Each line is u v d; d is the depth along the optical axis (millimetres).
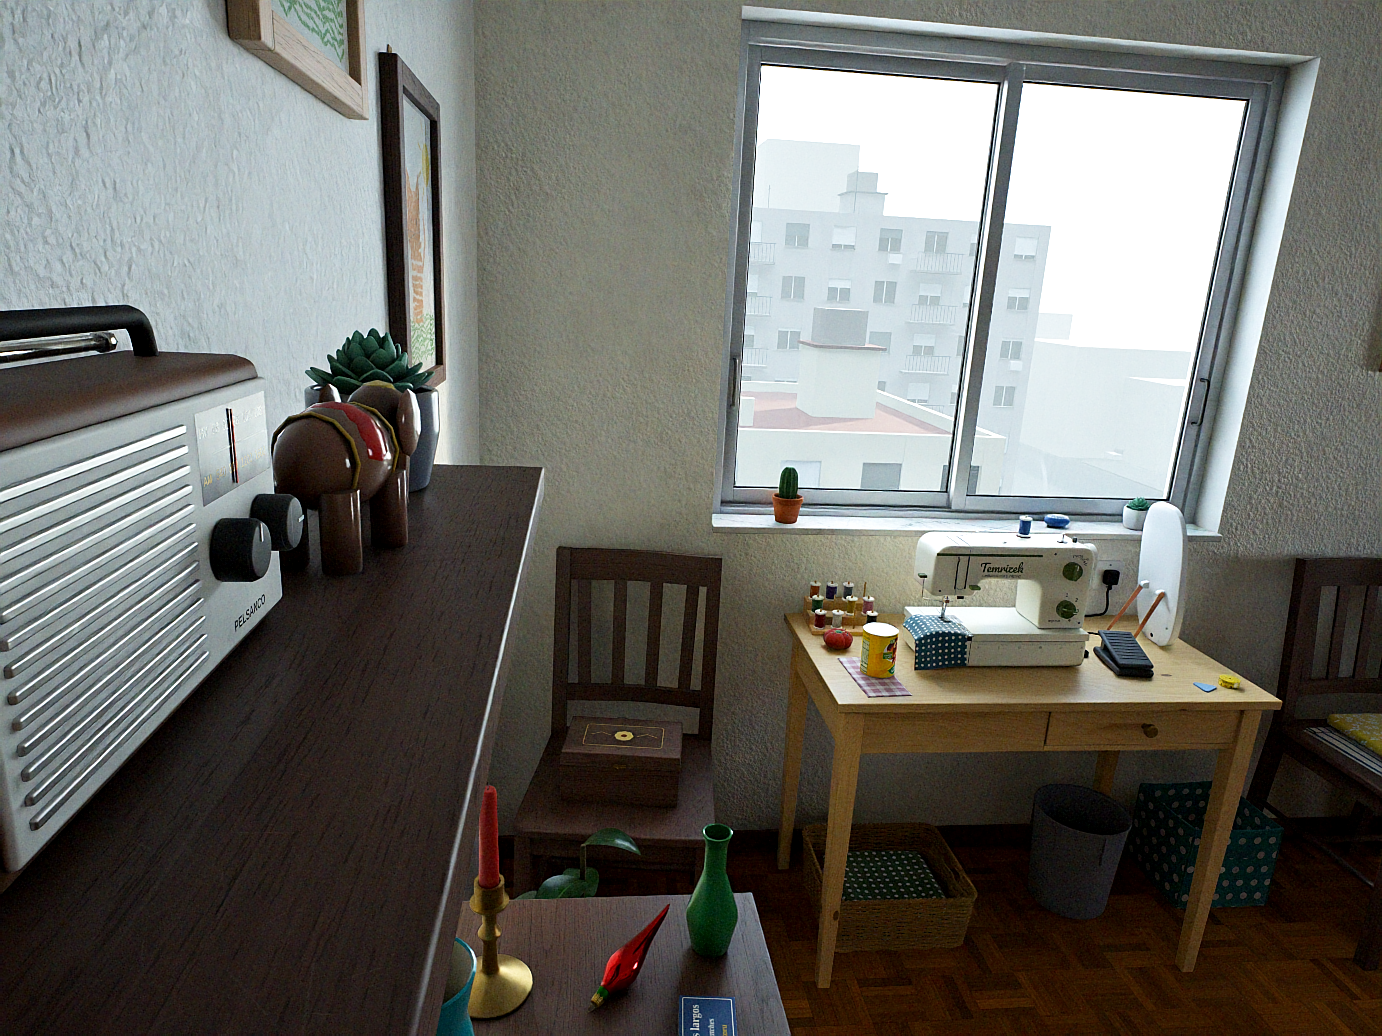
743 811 2490
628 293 2075
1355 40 2100
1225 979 2130
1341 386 2338
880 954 2154
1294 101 2178
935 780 2532
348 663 325
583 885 1452
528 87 1935
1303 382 2323
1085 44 2096
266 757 261
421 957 188
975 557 1964
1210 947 2235
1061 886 2300
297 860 216
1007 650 2005
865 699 1834
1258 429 2345
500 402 2111
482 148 1958
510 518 532
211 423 289
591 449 2166
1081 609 2028
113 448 229
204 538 286
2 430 192
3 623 185
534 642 2285
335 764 259
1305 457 2383
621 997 935
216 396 294
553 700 2203
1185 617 2476
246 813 234
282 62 675
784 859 2441
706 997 912
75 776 215
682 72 1960
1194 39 2060
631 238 2043
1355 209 2212
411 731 280
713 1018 887
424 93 1221
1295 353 2298
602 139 1979
